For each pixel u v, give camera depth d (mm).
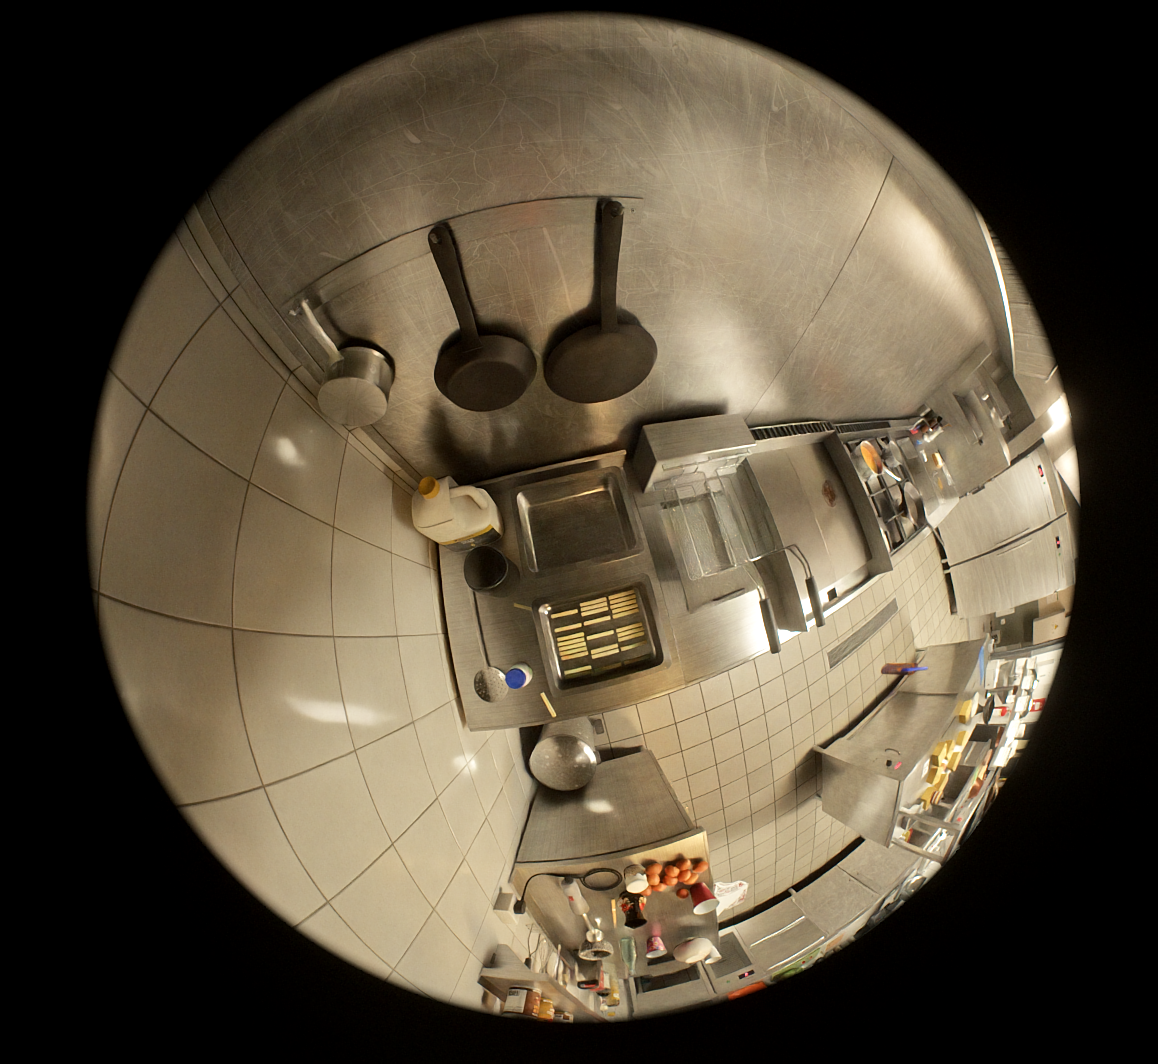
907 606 1492
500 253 283
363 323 299
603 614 759
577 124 122
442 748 520
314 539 352
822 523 848
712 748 1294
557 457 840
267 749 125
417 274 269
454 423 589
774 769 1184
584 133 135
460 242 246
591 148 157
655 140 143
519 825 662
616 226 257
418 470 706
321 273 191
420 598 688
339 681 317
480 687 682
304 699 229
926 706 698
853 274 296
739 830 1016
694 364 580
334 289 222
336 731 259
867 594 1572
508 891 348
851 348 528
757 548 820
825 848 728
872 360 571
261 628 200
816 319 444
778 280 358
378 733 348
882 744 764
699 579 787
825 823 873
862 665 1376
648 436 724
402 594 605
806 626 647
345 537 439
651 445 715
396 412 498
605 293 361
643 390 641
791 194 180
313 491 363
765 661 1472
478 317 374
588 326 445
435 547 863
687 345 522
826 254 274
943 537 1537
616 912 353
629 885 372
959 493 893
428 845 274
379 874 131
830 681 1371
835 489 898
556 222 254
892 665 1246
